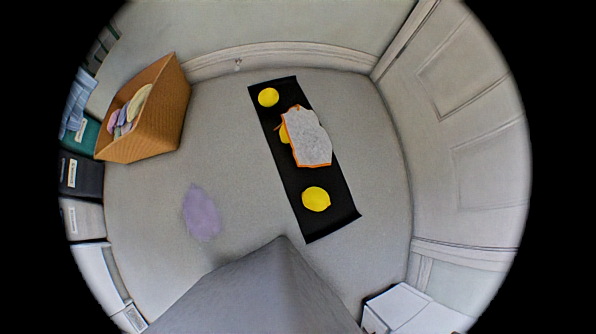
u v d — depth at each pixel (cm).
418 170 38.2
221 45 31.7
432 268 23.1
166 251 28.7
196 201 34.8
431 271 23.0
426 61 21.2
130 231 26.0
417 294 19.0
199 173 36.7
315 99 46.0
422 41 17.5
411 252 36.0
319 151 32.5
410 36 20.5
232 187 37.0
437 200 28.7
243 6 18.6
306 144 33.2
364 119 46.6
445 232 22.8
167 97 26.8
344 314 17.7
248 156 39.3
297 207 37.3
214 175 37.1
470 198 15.1
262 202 37.1
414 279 29.0
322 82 48.5
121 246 21.3
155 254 27.1
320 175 39.8
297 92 45.5
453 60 10.6
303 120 34.4
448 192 24.1
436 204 29.0
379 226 38.6
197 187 35.7
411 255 35.5
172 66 24.2
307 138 33.0
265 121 41.8
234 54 37.2
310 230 36.2
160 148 30.7
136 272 20.3
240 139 40.2
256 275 17.2
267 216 36.4
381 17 20.6
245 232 34.7
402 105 40.7
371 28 27.2
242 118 41.7
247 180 37.9
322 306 13.3
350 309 30.4
